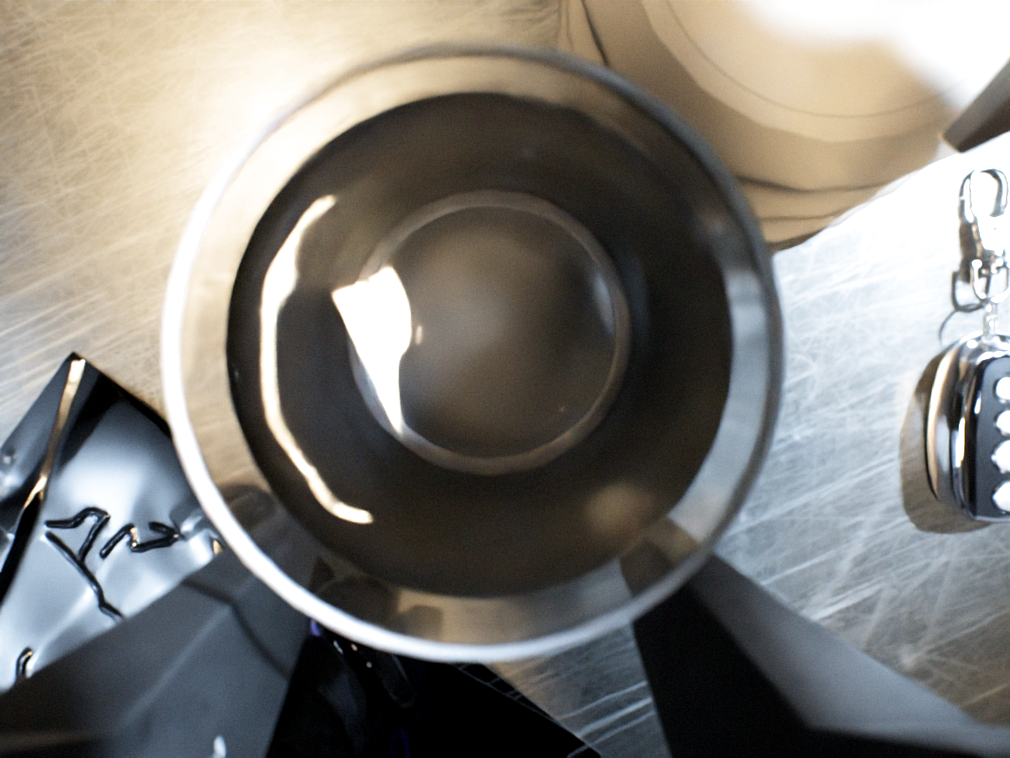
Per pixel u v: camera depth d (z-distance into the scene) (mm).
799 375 215
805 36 151
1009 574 219
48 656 215
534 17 209
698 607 92
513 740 218
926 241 213
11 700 71
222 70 210
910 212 212
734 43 151
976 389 203
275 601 102
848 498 218
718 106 153
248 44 210
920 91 151
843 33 150
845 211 199
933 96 152
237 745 93
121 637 81
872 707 72
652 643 108
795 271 213
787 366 215
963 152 100
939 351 215
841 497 218
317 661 202
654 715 222
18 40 210
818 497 218
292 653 110
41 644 216
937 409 209
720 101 152
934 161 161
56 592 216
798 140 153
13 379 216
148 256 214
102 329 215
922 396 216
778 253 213
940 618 220
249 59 210
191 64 210
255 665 97
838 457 217
